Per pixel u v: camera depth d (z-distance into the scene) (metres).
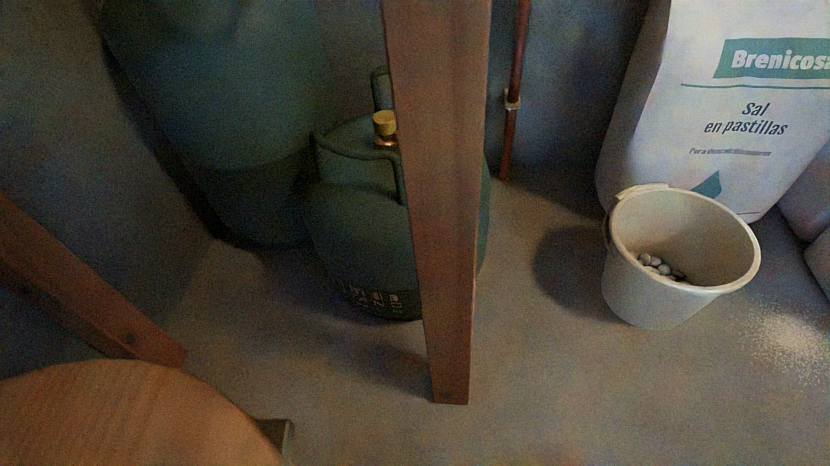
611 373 0.666
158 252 0.751
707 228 0.682
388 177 0.563
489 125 0.918
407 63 0.227
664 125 0.650
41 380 0.249
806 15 0.534
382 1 0.204
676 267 0.757
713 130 0.640
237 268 0.855
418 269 0.376
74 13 0.580
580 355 0.689
